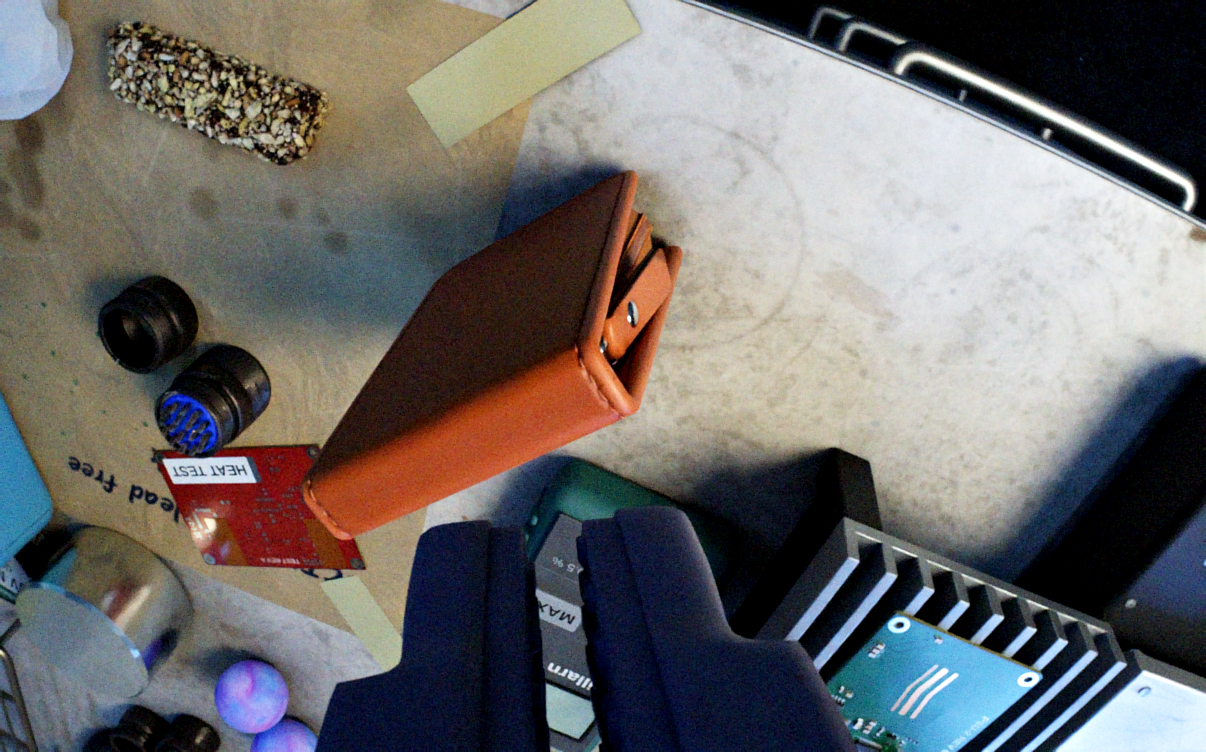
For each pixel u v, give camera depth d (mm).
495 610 64
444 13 218
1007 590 220
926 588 208
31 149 262
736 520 288
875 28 407
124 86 228
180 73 224
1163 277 217
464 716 51
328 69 232
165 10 229
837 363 251
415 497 158
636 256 206
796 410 262
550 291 172
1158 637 226
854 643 233
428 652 58
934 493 268
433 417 151
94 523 354
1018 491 262
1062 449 251
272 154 234
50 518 347
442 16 219
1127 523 229
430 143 238
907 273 233
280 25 227
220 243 268
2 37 208
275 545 333
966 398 249
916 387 250
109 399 314
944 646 215
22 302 298
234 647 381
